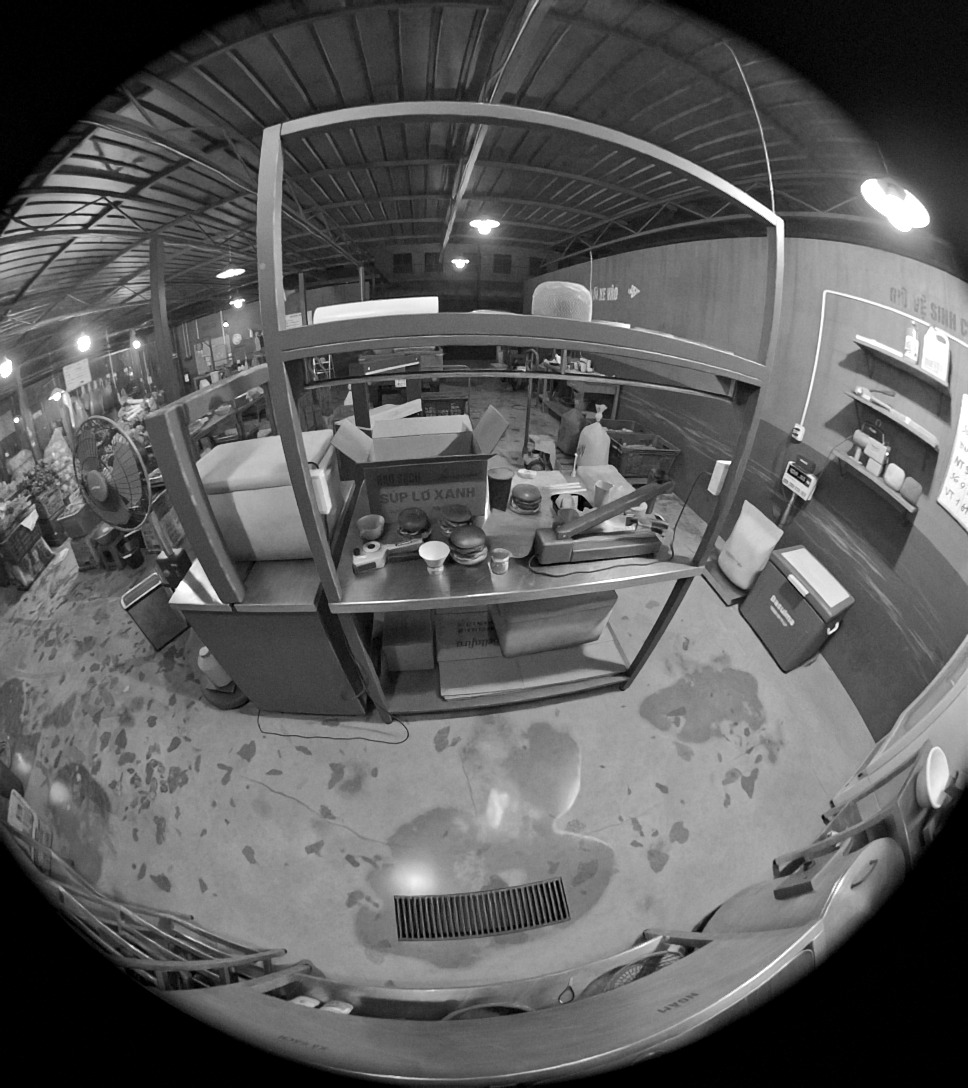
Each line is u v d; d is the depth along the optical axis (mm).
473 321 518
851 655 1086
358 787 1060
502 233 4550
